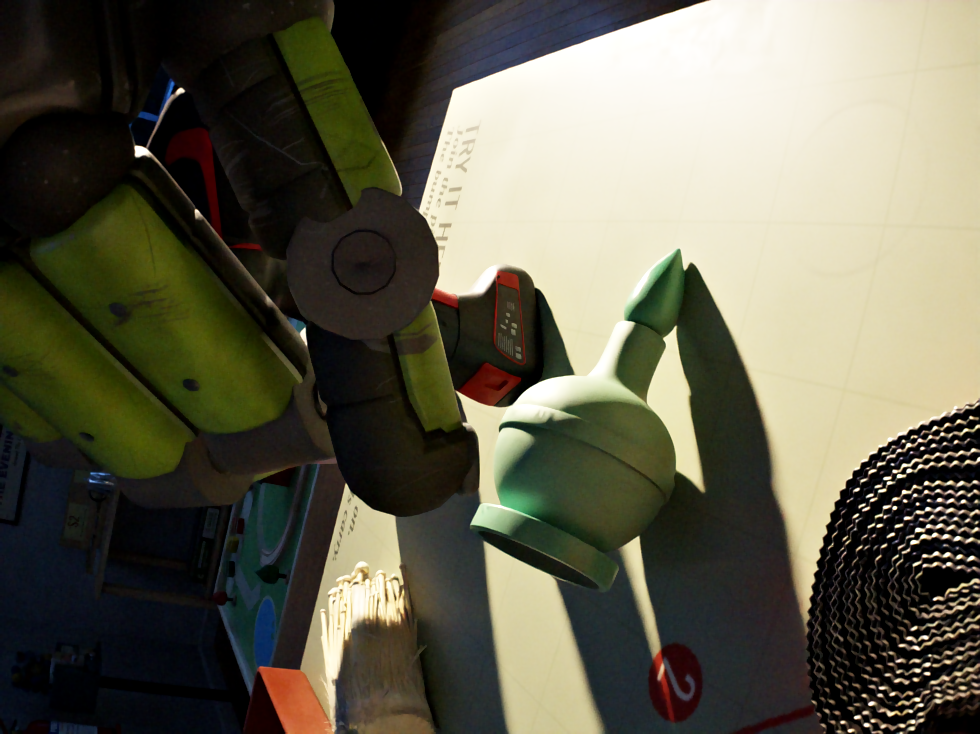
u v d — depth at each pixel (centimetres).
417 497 9.5
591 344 35.6
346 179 9.0
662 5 194.2
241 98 8.7
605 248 36.3
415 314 9.2
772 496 24.9
